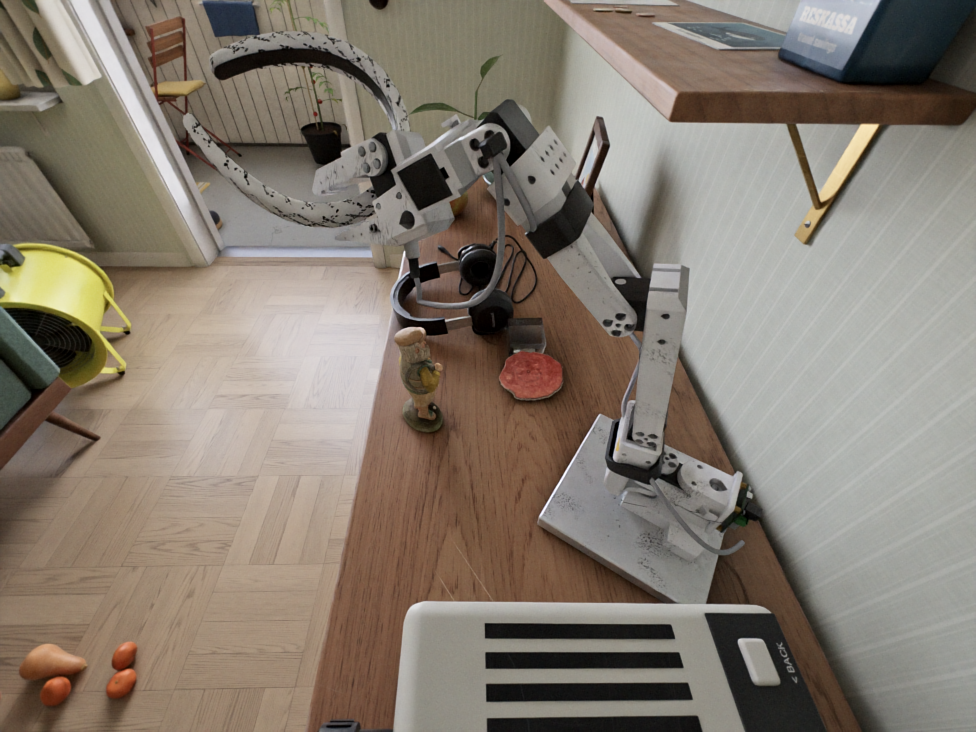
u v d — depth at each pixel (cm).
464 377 58.1
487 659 24.5
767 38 39.8
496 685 23.7
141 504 126.1
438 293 71.5
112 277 206.4
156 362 167.0
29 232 191.2
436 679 23.6
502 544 42.3
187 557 115.8
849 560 36.5
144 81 170.9
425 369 44.6
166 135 183.1
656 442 33.9
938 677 29.6
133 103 166.8
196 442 141.5
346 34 147.6
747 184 49.8
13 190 178.1
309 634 103.6
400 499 45.5
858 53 27.0
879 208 33.8
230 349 172.8
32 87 165.0
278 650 101.3
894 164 32.6
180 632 103.5
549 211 24.4
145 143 172.9
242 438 142.9
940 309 29.4
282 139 327.4
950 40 26.4
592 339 64.0
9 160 169.2
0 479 131.0
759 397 47.8
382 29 147.6
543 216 24.8
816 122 27.7
